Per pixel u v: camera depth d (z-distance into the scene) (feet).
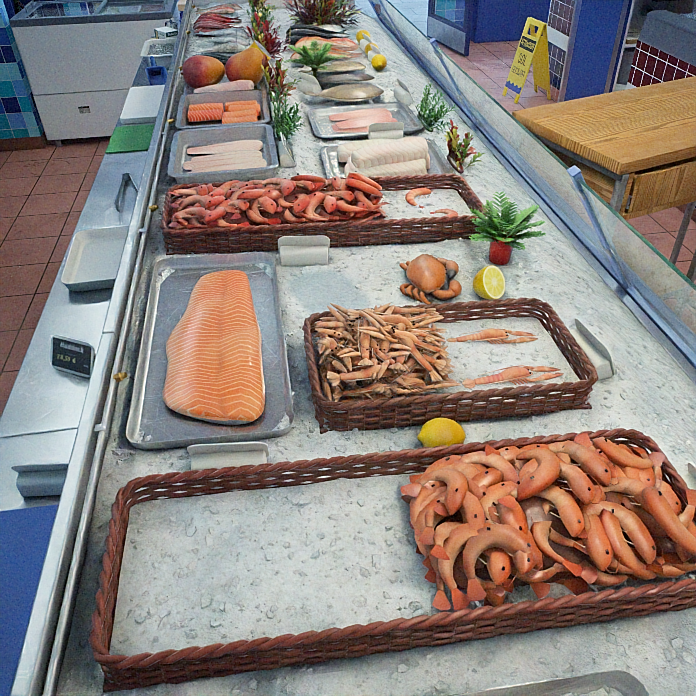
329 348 3.054
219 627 2.147
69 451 3.466
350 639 2.067
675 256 9.555
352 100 6.822
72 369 3.966
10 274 10.669
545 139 6.585
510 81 17.337
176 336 3.451
